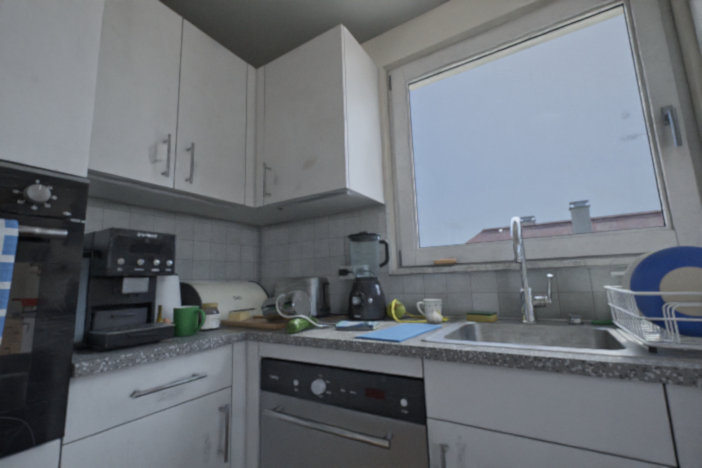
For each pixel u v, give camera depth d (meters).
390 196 1.579
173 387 0.910
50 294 0.691
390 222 1.543
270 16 1.562
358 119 1.417
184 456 0.915
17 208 0.662
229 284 1.524
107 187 1.171
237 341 1.076
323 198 1.387
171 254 1.002
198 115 1.337
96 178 1.043
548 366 0.635
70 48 0.790
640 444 0.573
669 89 1.071
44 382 0.668
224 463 1.018
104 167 1.023
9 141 0.679
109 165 1.036
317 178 1.353
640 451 0.572
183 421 0.924
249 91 1.602
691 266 0.667
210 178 1.353
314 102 1.413
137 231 0.926
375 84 1.625
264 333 1.062
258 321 1.235
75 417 0.721
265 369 1.086
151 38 1.202
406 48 1.605
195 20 1.570
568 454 0.626
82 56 0.810
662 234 1.039
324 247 1.729
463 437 0.730
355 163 1.347
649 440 0.568
